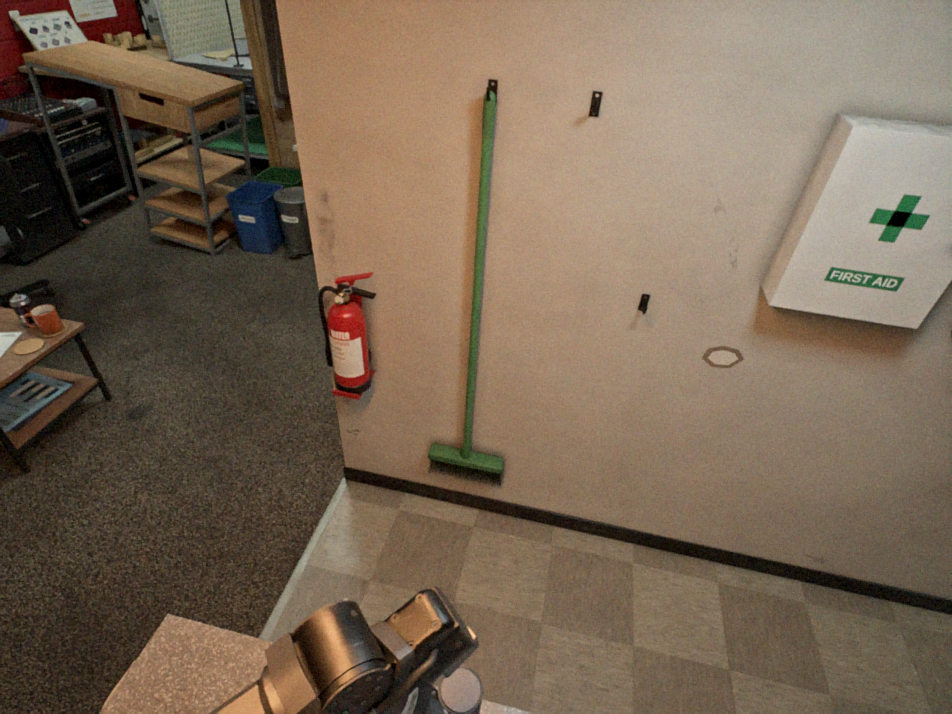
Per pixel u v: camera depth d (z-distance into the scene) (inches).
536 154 49.80
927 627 73.76
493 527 82.07
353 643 14.80
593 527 80.95
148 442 91.06
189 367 106.36
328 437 94.24
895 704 65.94
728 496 71.22
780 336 55.57
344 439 81.66
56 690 61.96
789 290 48.25
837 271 46.30
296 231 138.68
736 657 69.20
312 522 80.94
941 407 56.47
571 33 43.41
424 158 52.35
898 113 41.89
